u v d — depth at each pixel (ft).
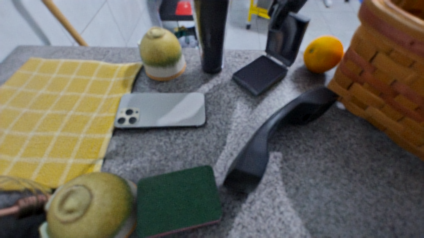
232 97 1.097
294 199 0.785
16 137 0.955
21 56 1.336
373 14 0.722
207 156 0.897
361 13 0.781
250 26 6.822
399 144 0.889
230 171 0.647
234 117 1.019
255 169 0.634
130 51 1.348
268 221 0.742
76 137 0.950
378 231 0.718
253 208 0.769
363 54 0.834
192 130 0.977
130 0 3.116
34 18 1.549
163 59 1.061
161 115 0.990
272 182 0.825
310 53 1.077
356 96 0.944
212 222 0.700
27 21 1.494
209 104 1.071
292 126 0.982
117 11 2.749
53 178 0.831
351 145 0.917
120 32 2.849
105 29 2.485
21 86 1.152
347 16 7.095
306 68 1.223
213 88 1.138
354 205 0.769
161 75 1.143
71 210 0.532
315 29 6.656
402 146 0.883
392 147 0.908
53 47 1.388
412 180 0.821
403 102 0.791
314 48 1.055
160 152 0.912
